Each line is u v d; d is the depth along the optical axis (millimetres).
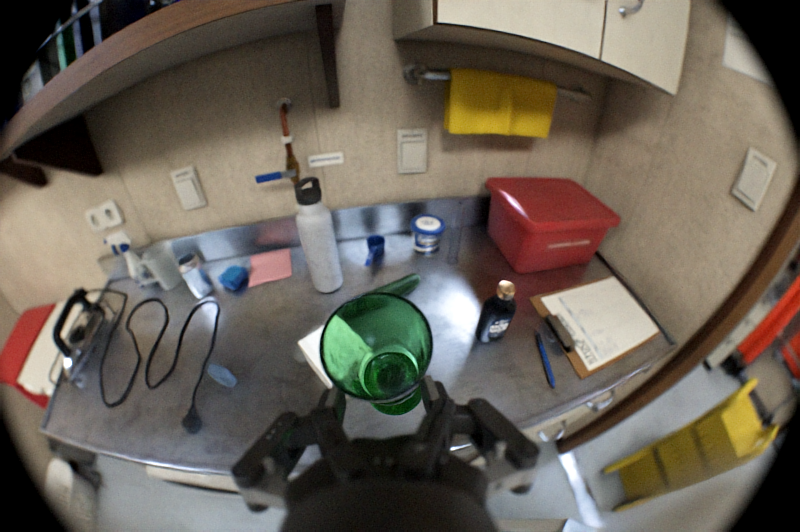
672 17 212
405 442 115
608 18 244
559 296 608
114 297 613
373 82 539
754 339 845
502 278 664
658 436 965
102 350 465
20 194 337
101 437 304
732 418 413
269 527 813
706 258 409
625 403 681
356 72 516
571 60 418
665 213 522
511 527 417
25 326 485
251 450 103
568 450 987
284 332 551
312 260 566
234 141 554
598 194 769
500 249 738
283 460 113
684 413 1009
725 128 276
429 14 268
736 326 321
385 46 486
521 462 91
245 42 405
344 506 54
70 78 143
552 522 296
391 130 627
